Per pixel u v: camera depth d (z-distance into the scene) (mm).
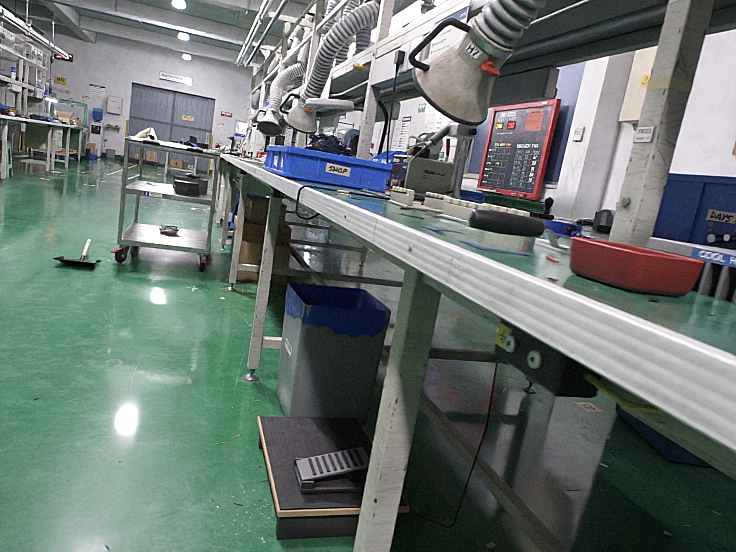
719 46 3789
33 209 5119
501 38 934
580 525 1517
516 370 2792
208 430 1682
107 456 1460
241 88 16975
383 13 1940
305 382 1768
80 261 3268
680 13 700
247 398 1947
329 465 1349
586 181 4639
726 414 218
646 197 736
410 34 1649
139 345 2265
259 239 4022
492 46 937
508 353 394
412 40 1595
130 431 1601
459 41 976
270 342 2098
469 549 1335
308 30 4709
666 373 247
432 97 996
